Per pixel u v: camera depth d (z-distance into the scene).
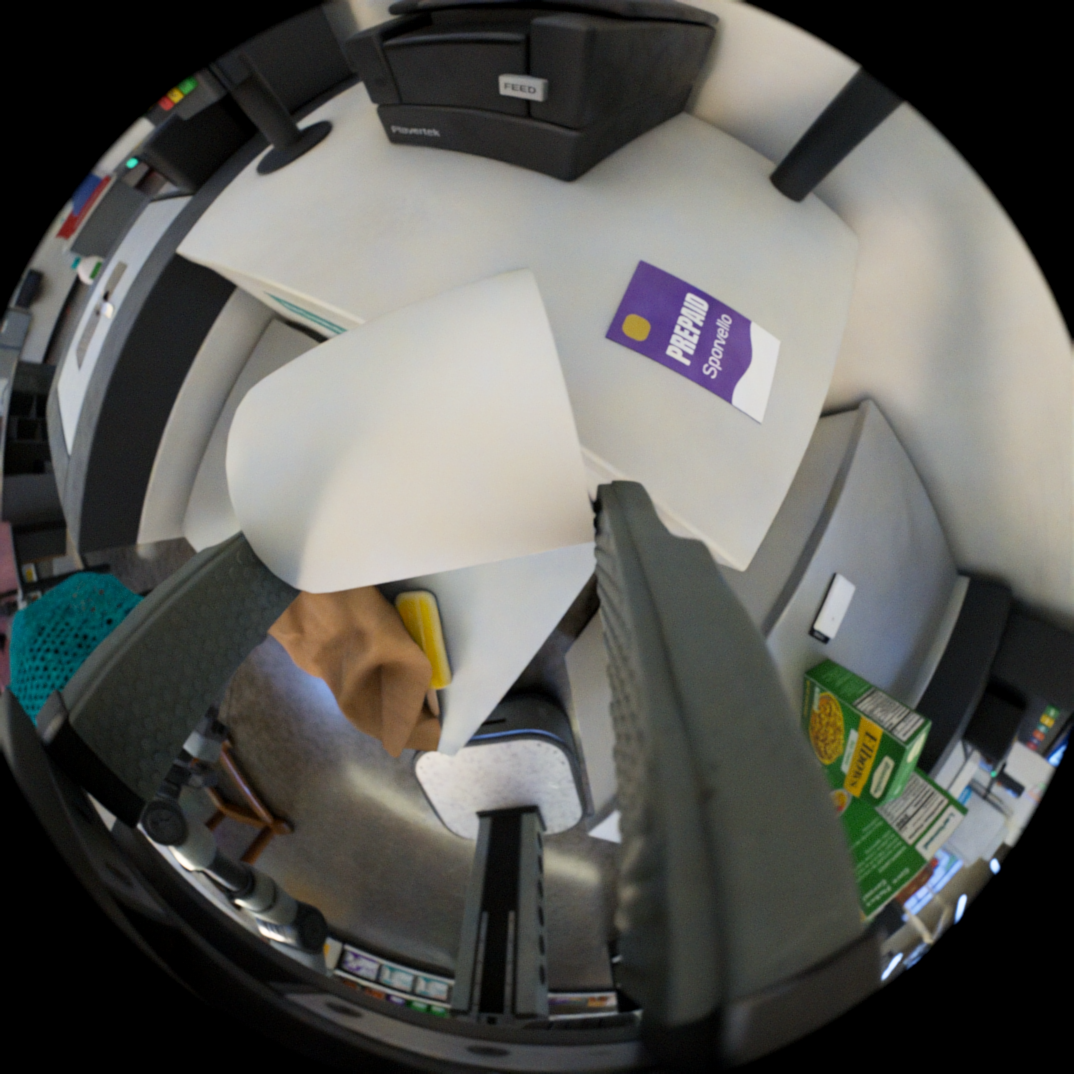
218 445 0.343
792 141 0.091
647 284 0.141
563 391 0.056
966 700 0.193
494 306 0.057
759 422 0.148
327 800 1.114
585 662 0.780
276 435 0.062
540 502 0.066
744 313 0.142
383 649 0.301
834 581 0.308
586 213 0.137
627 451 0.150
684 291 0.141
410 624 0.342
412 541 0.072
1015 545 0.144
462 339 0.056
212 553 0.061
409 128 0.106
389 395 0.058
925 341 0.160
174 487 0.321
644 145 0.128
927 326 0.144
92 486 0.165
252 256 0.135
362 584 0.091
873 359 0.255
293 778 1.105
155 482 0.279
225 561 0.062
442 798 0.810
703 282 0.141
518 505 0.067
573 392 0.148
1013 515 0.135
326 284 0.140
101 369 0.136
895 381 0.246
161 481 0.290
